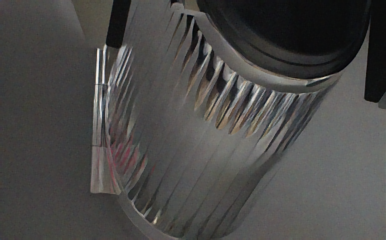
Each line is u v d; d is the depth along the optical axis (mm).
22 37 186
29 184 172
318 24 163
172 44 146
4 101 178
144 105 156
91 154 173
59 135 178
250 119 142
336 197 190
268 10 170
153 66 152
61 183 174
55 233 169
